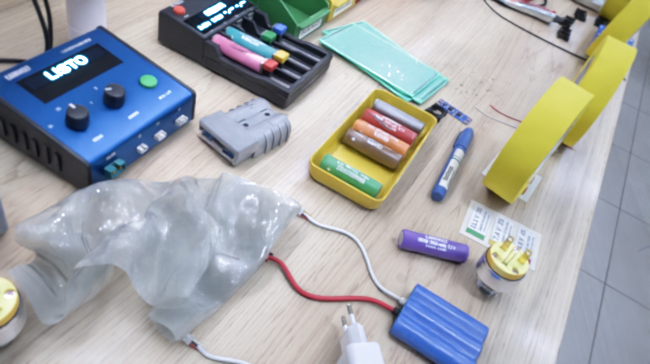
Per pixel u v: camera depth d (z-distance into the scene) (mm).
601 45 637
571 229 580
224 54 607
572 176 649
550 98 500
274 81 591
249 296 427
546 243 555
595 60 601
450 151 625
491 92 742
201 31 599
